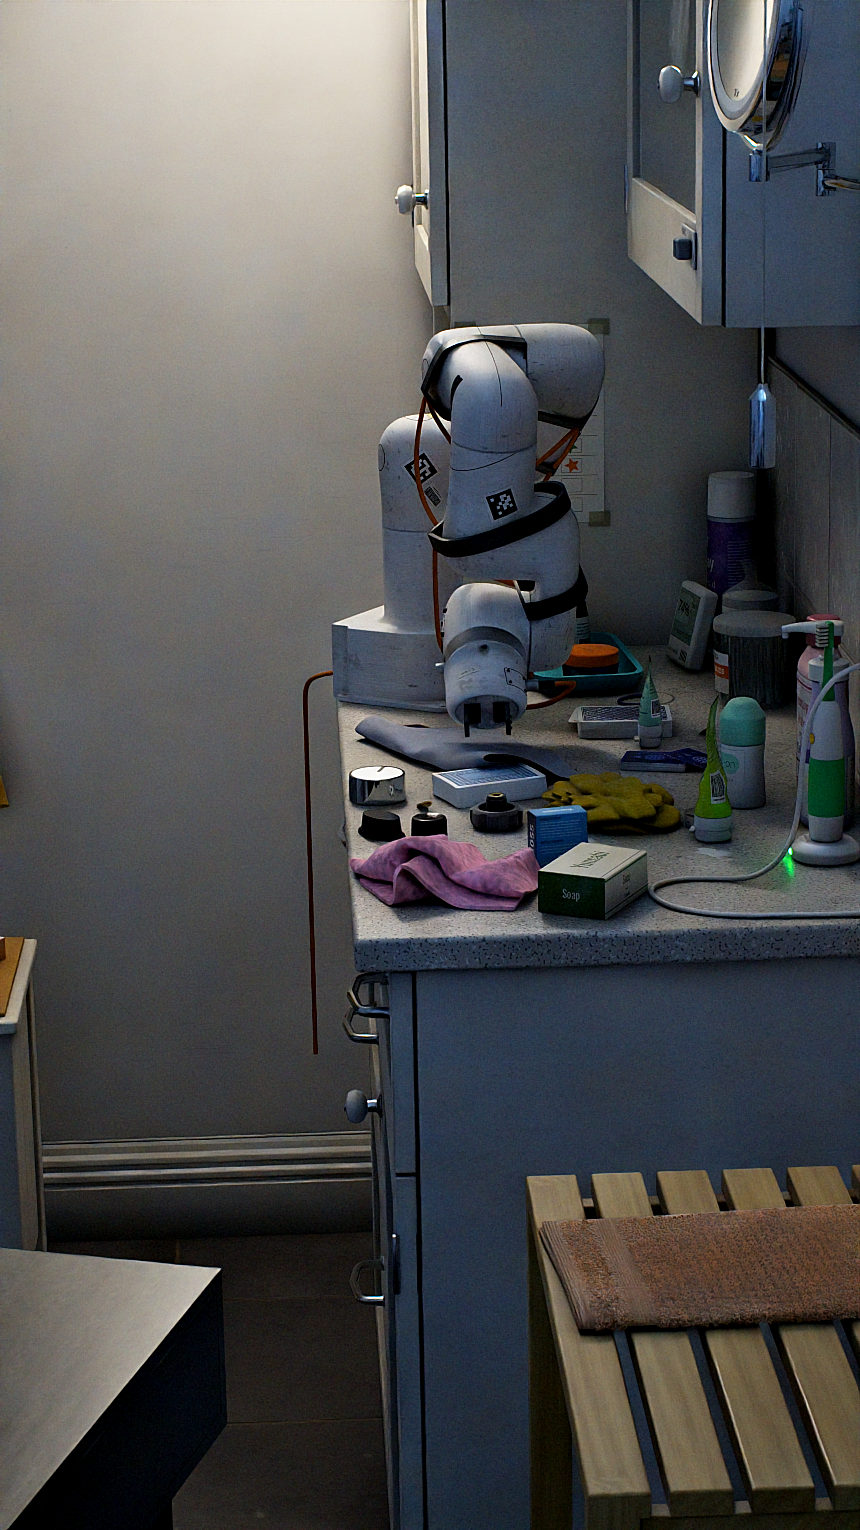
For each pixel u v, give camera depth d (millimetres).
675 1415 1780
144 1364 1976
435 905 2547
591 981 2493
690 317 3371
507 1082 2511
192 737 3923
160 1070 4030
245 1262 3994
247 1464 3467
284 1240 4059
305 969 4005
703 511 3424
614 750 3014
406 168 3760
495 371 2906
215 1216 4066
